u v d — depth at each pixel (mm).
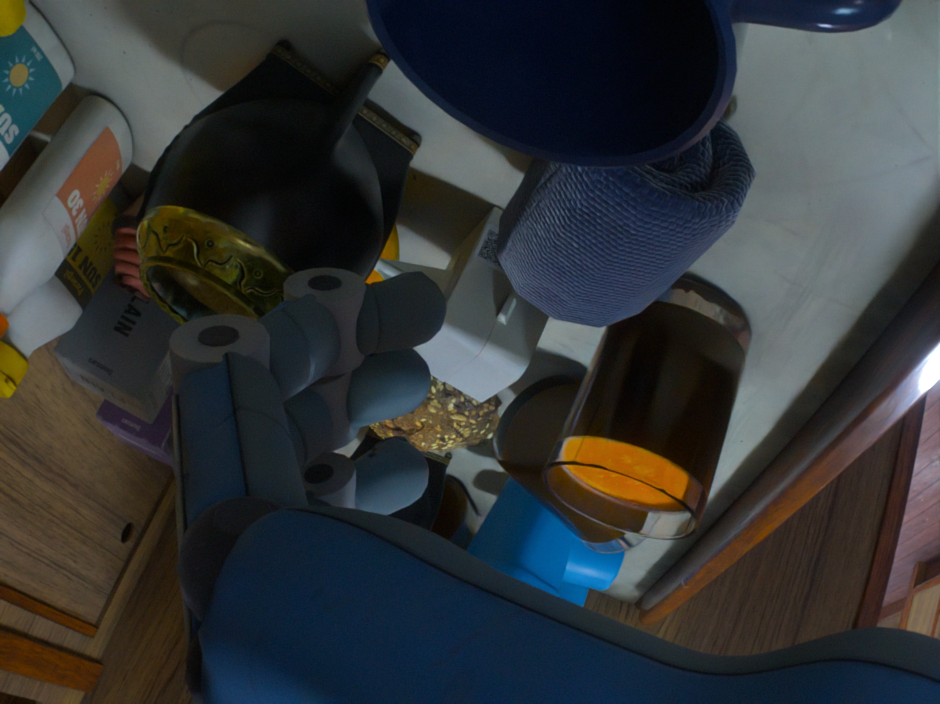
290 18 319
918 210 268
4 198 508
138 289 482
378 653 126
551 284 297
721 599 899
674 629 886
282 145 278
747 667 117
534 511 566
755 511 472
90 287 514
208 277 272
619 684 118
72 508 733
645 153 180
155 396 555
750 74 254
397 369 278
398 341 257
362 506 282
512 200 308
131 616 886
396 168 345
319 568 137
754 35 240
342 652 128
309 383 238
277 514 149
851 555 917
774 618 888
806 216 299
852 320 338
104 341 534
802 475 402
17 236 392
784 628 883
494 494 744
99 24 367
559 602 136
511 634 126
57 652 746
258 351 210
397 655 126
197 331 216
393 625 128
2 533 630
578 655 123
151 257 280
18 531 654
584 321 316
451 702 120
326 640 130
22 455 632
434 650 125
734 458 495
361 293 246
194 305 323
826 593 898
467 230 405
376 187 307
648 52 201
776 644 875
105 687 848
